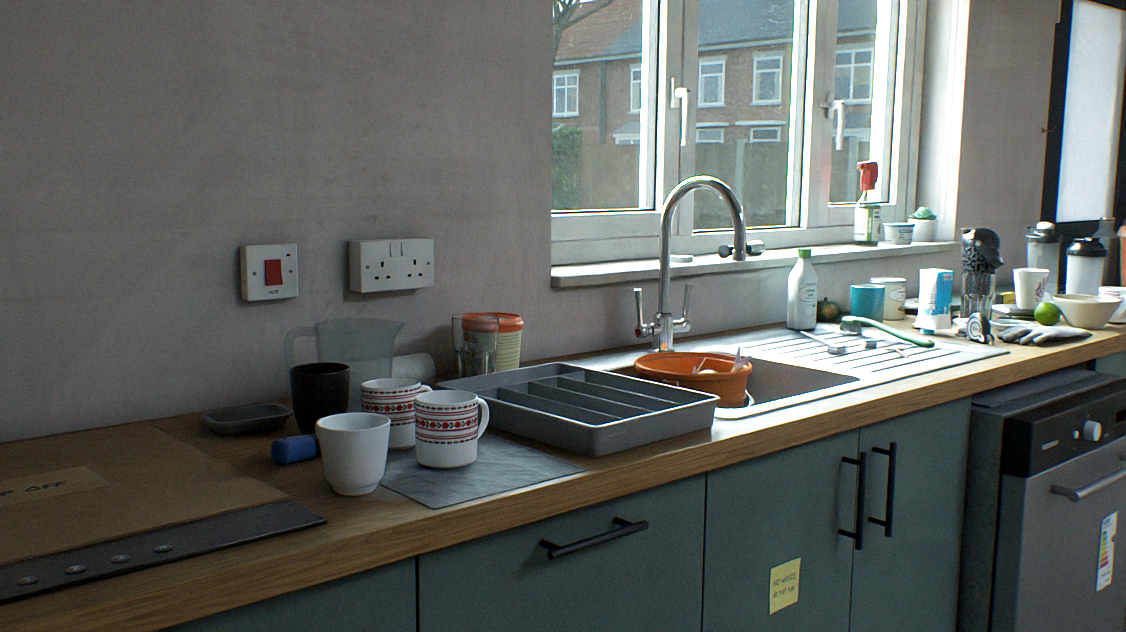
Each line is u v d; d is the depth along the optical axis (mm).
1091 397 2147
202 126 1517
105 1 1408
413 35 1740
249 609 1023
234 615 1013
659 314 2056
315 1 1614
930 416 1906
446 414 1252
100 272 1444
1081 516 2151
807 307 2378
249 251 1562
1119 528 2310
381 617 1131
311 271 1663
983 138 3111
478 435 1328
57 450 1310
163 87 1473
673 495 1439
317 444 1315
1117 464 2256
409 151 1760
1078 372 2360
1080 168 3684
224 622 1006
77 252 1421
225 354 1581
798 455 1633
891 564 1872
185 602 935
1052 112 3456
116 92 1431
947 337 2319
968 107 3029
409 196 1771
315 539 1038
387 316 1769
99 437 1373
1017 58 3199
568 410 1453
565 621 1324
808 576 1692
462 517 1140
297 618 1060
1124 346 2408
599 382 1675
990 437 1993
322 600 1078
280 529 1049
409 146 1759
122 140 1444
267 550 1008
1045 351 2154
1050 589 2084
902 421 1839
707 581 1513
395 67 1723
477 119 1848
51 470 1225
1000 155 3197
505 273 1932
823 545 1712
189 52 1492
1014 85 3206
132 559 965
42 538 1006
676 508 1447
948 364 1977
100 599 892
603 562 1359
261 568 982
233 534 1033
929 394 1813
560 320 2039
